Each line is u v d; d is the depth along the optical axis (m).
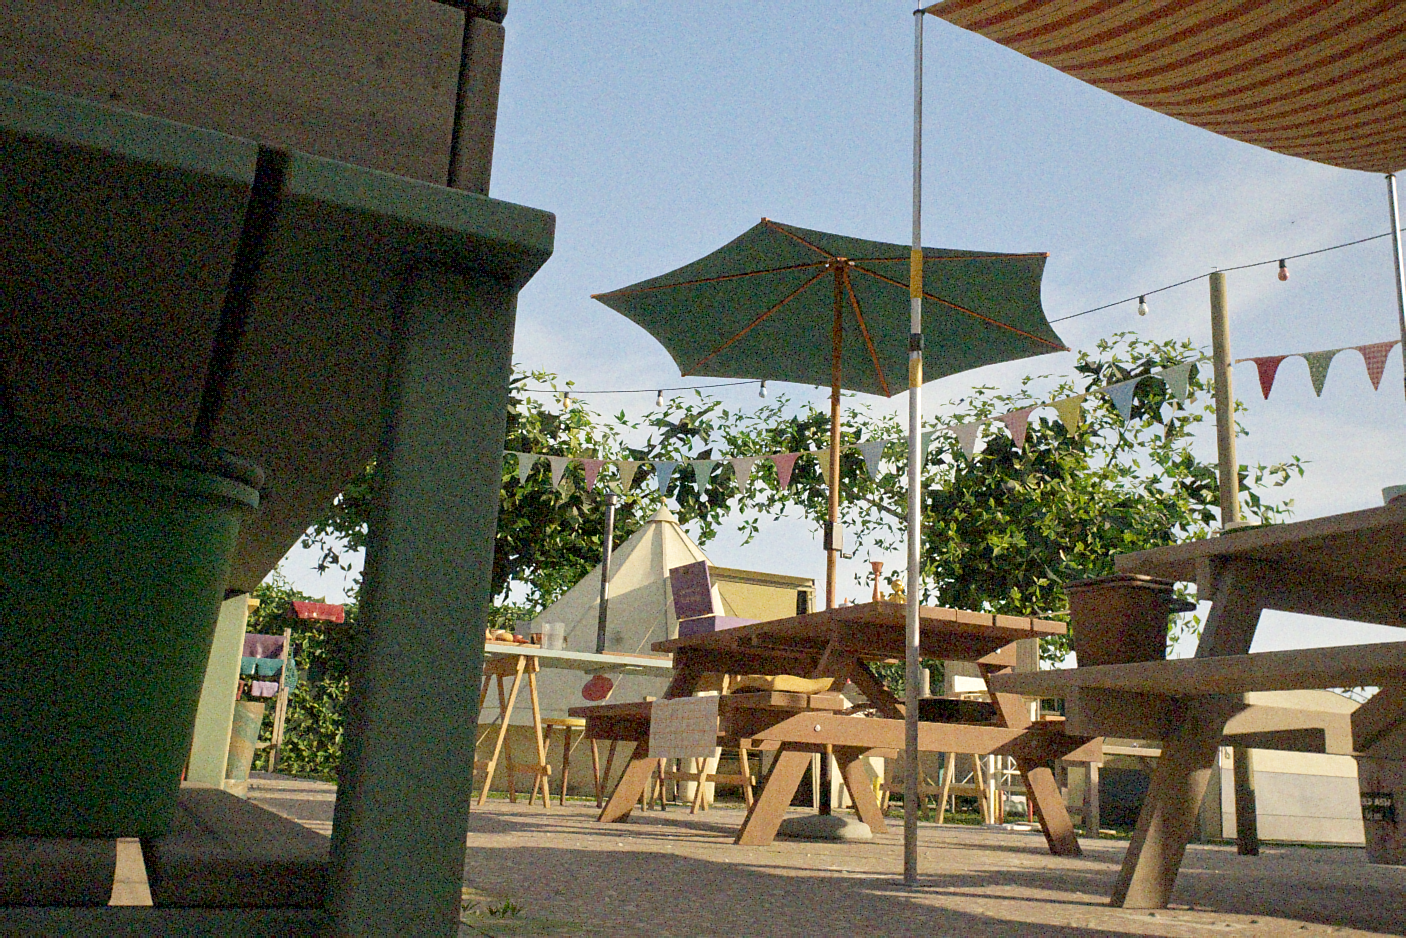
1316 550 2.495
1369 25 2.586
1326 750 2.636
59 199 0.473
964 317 5.152
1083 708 2.388
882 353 5.574
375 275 0.531
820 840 4.265
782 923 1.761
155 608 0.571
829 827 4.361
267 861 0.487
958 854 3.843
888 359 5.600
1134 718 2.435
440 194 0.486
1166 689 2.358
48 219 0.492
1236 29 2.702
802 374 5.708
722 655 5.168
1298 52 2.731
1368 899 2.858
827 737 3.855
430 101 0.508
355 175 0.473
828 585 4.720
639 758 4.886
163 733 0.572
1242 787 5.003
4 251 0.527
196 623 0.587
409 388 0.495
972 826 6.783
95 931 0.452
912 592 2.706
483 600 0.491
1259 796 7.103
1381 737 2.585
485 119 0.519
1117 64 3.003
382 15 0.506
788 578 9.338
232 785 4.202
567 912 1.753
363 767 0.459
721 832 4.463
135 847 2.470
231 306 0.923
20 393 0.743
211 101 0.470
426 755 0.469
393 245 0.499
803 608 9.400
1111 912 2.197
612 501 9.393
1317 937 1.962
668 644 5.167
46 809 0.542
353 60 0.497
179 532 0.580
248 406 0.744
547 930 1.550
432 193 0.484
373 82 0.499
